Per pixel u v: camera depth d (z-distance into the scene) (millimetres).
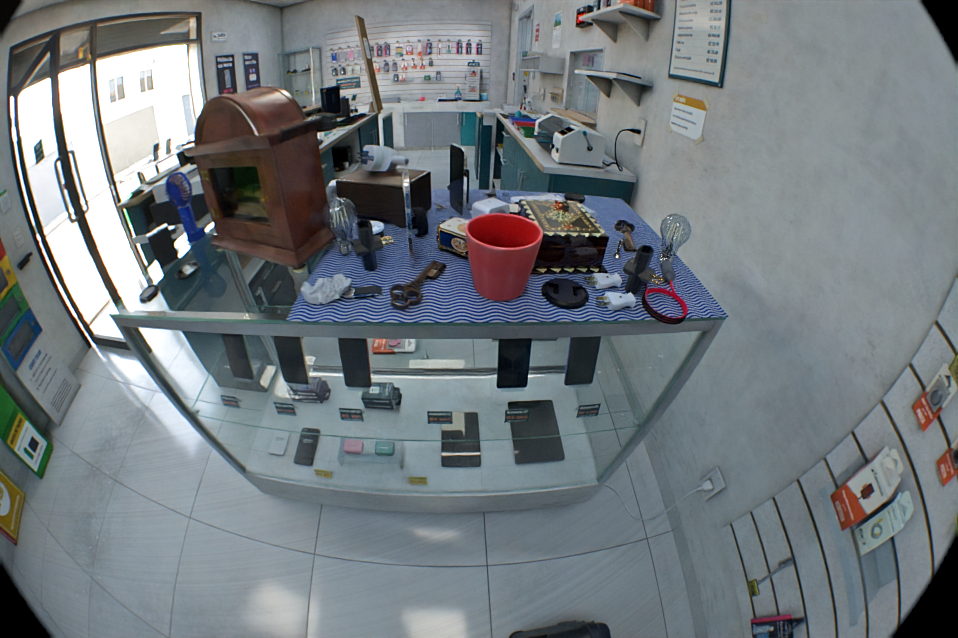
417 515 1031
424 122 4604
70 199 766
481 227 489
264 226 501
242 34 2762
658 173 1167
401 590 802
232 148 406
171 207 829
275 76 3920
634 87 1173
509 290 463
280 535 889
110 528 596
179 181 540
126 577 463
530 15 3012
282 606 671
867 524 170
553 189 1373
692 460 915
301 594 727
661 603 703
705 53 716
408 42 4110
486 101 4664
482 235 497
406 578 839
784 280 595
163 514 788
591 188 1370
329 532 937
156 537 692
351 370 753
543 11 2385
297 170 465
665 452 1088
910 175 172
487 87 4633
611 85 1447
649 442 1213
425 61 4319
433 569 873
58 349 1023
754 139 633
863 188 314
